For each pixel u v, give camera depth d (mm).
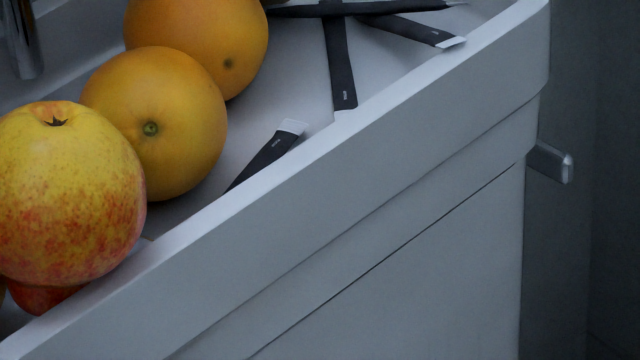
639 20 1153
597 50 1196
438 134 744
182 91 693
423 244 791
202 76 708
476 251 828
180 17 743
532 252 1251
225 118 717
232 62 752
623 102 1205
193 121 694
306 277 727
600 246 1304
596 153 1254
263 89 791
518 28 754
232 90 763
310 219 703
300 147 693
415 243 785
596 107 1229
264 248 689
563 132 1210
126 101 688
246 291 692
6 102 789
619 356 1355
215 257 668
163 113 688
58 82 804
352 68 799
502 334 885
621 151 1232
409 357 826
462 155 778
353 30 823
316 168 691
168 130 689
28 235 604
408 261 788
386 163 725
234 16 748
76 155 607
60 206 602
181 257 653
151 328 658
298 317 735
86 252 612
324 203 705
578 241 1296
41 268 611
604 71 1203
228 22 746
